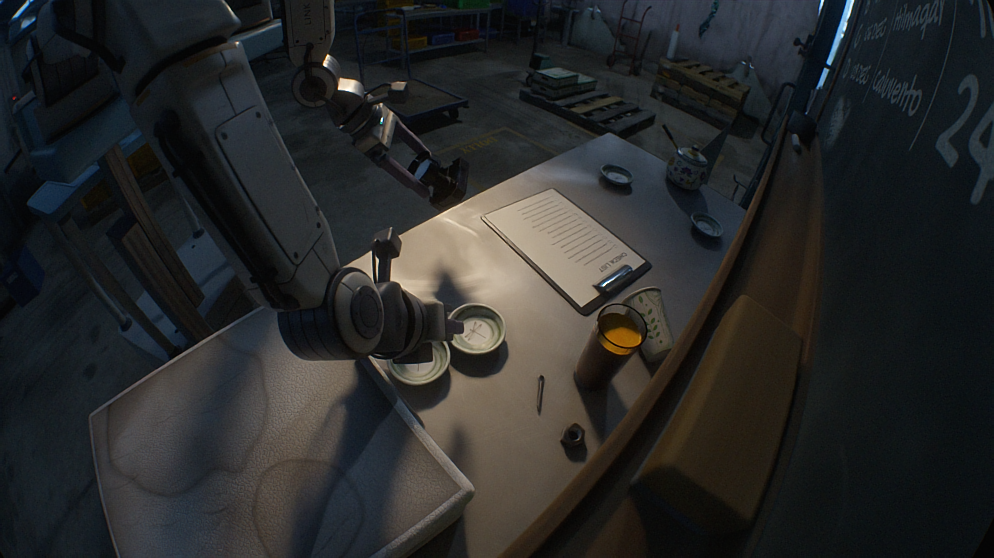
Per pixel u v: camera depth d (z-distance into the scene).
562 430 0.474
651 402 0.161
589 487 0.132
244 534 0.198
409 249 0.705
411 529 0.227
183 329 0.678
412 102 2.923
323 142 2.777
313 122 3.067
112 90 0.274
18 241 1.657
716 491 0.103
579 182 0.918
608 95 3.800
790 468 0.110
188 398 0.269
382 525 0.227
